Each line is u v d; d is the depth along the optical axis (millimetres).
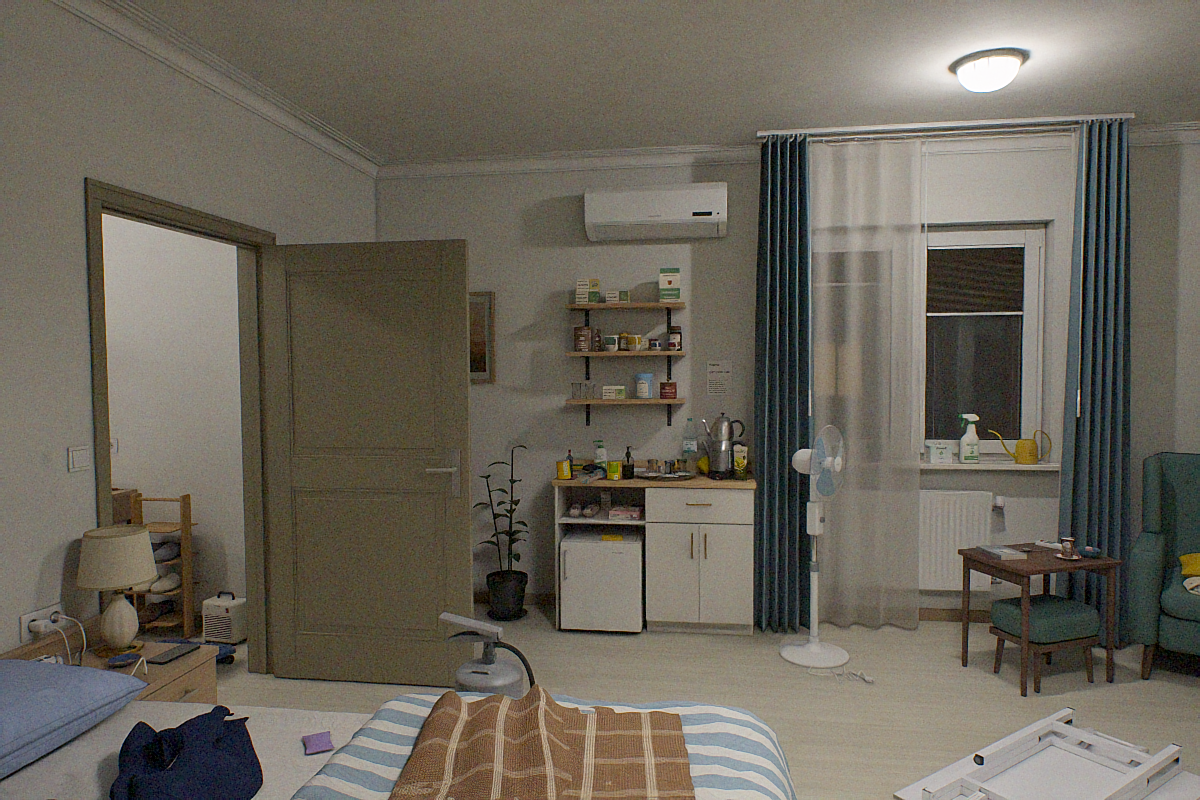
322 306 3593
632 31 2928
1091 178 3943
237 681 3682
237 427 4365
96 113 2661
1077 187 3970
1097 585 4063
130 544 2503
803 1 2694
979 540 4345
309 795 1421
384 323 3553
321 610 3665
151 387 4431
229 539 4405
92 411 2644
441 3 2692
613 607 4248
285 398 3638
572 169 4662
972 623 4433
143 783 1456
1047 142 4264
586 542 4262
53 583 2488
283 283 3613
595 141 4368
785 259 4167
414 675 3610
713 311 4592
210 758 1590
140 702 2012
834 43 3050
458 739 1620
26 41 2390
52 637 2449
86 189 2610
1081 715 3272
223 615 4145
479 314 4789
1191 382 4237
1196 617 3464
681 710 1802
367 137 4263
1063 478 4042
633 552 4217
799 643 4060
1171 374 4249
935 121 4045
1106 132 3893
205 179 3233
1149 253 4237
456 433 3525
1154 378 4262
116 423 4475
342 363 3592
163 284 4391
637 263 4644
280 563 3681
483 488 4849
